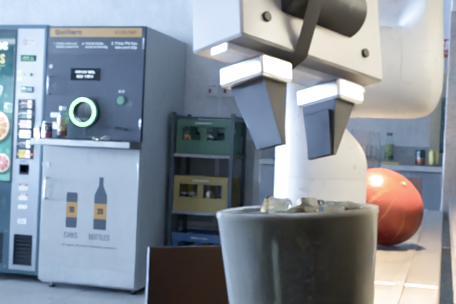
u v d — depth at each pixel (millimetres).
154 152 5312
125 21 6042
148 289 469
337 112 467
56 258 5216
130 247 5073
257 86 429
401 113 773
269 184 5121
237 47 423
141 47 5052
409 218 1457
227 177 5716
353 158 770
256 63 423
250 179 5774
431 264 1284
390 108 768
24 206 5391
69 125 5190
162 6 5960
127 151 5078
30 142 5374
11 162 5415
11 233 5419
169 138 5588
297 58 441
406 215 1454
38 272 5375
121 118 5090
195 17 438
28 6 6268
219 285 490
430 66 745
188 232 5733
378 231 1459
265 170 5128
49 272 5227
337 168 761
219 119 5773
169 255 475
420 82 746
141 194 5118
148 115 5176
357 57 479
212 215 5426
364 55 482
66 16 6177
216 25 424
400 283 1067
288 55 442
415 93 750
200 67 5878
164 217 5561
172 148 5504
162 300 473
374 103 765
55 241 5218
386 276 1140
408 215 1456
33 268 5372
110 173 5111
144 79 5079
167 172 5579
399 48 750
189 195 5538
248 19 413
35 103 5369
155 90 5279
